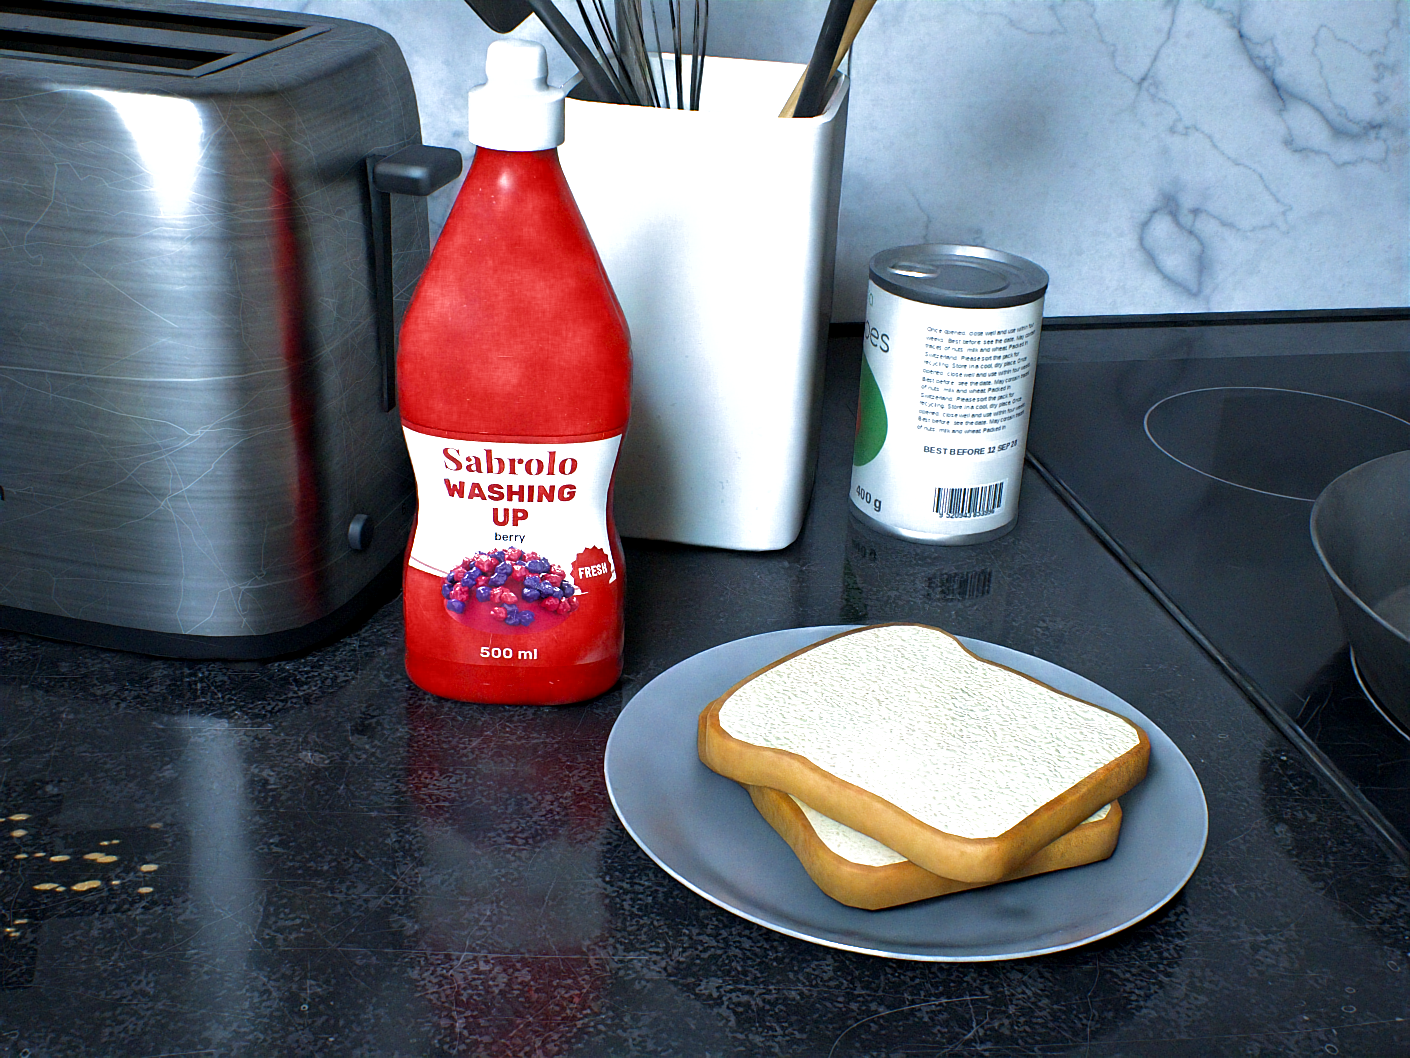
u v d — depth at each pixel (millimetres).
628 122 694
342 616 674
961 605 731
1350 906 562
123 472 624
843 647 617
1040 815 527
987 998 515
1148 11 989
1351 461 874
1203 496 828
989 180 1011
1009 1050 496
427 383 594
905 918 533
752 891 537
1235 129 1030
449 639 631
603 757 618
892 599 733
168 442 617
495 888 550
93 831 566
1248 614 725
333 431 644
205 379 608
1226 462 865
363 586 685
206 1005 497
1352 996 523
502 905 543
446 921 535
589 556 624
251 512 629
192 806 581
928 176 1002
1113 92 1005
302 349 620
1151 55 1000
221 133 582
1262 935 547
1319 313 1088
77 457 626
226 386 610
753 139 689
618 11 774
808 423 755
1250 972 531
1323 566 653
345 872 554
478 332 586
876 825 532
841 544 776
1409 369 997
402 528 713
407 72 680
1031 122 1002
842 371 967
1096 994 519
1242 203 1051
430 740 622
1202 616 721
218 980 506
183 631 646
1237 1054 499
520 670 635
